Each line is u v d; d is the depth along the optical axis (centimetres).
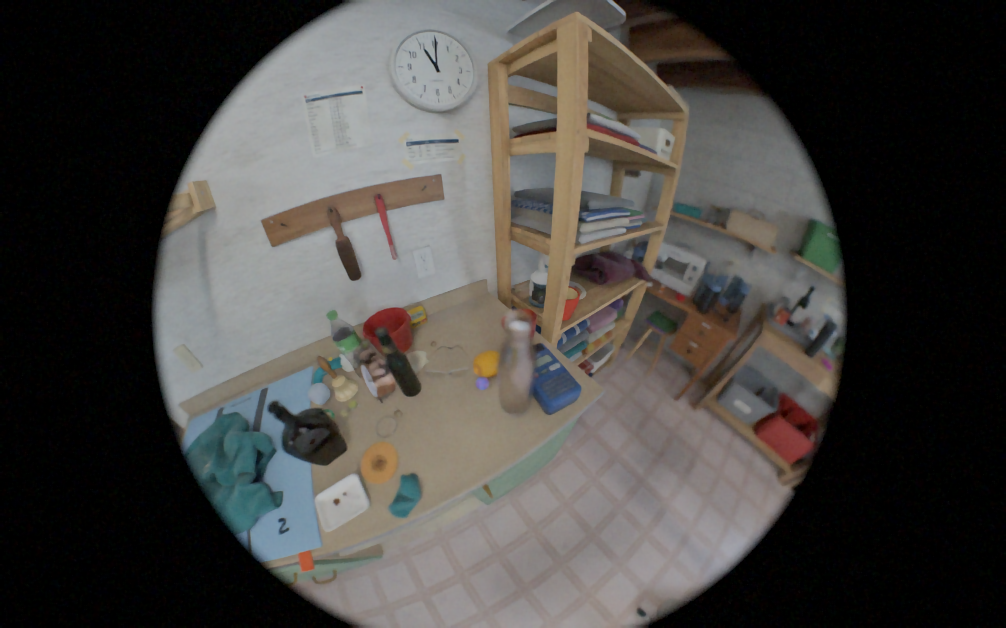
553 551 70.3
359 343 53.1
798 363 54.4
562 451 114.7
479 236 81.1
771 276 80.1
